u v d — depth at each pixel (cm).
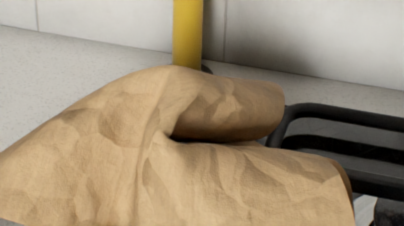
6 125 56.0
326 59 61.5
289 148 53.7
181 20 58.6
